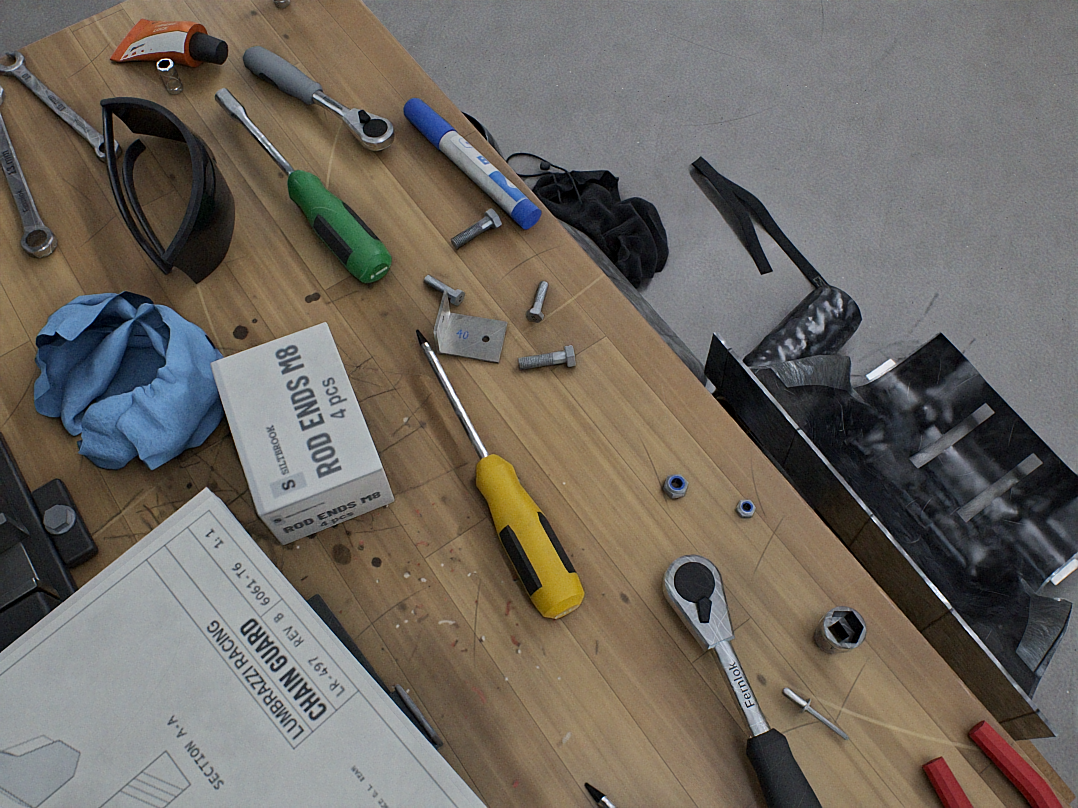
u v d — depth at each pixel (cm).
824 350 158.4
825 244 179.4
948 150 190.4
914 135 192.0
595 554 52.8
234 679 42.1
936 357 161.9
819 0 209.6
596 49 201.8
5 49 200.7
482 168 62.9
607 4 208.1
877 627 51.1
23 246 60.8
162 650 42.6
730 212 182.6
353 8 72.1
